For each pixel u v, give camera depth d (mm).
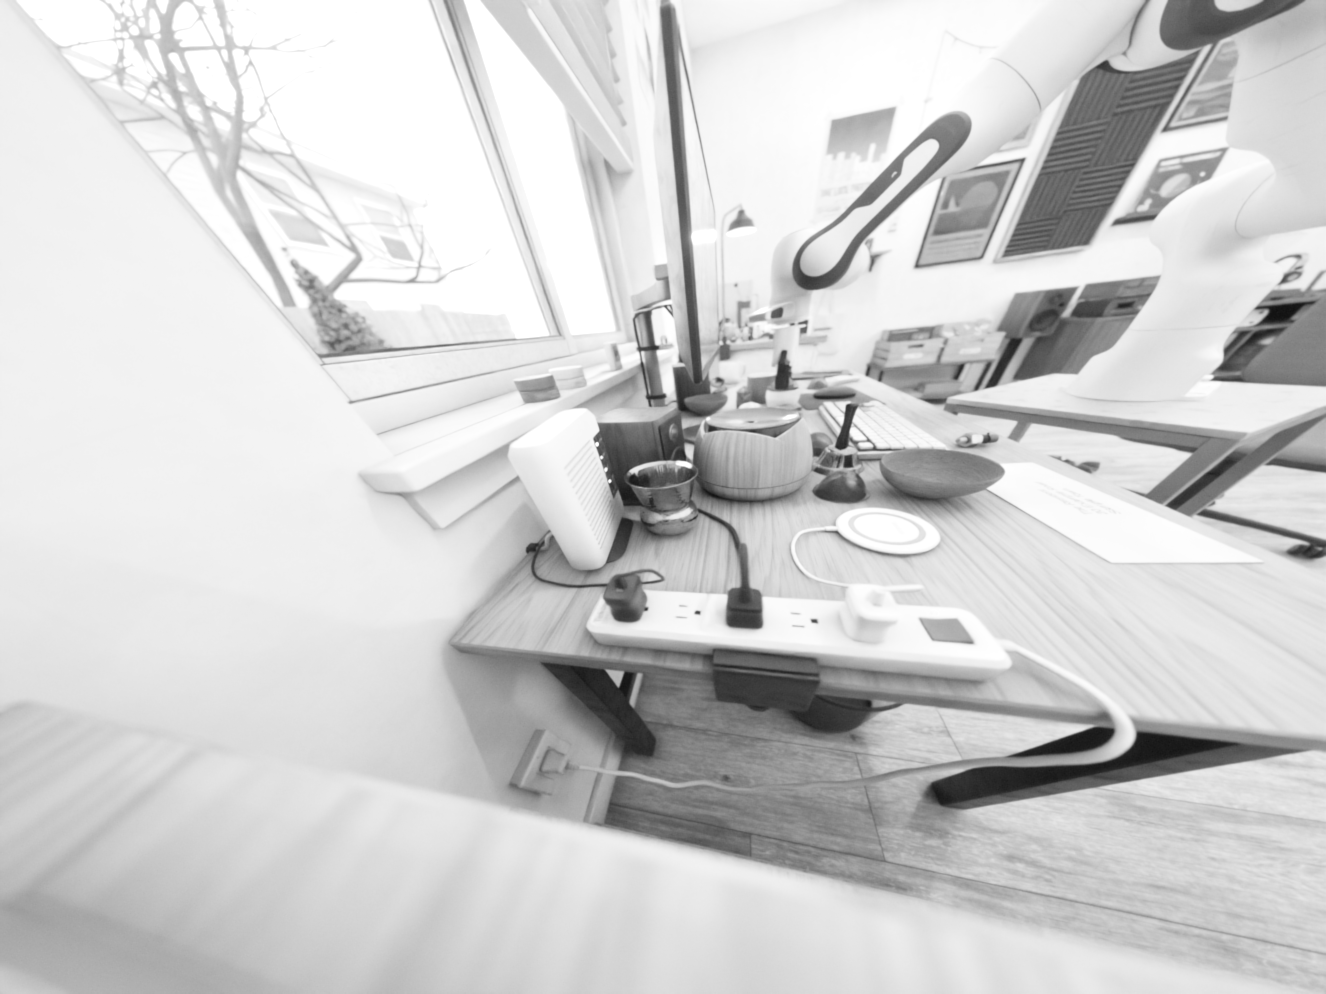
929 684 213
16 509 123
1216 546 289
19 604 124
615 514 395
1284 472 1418
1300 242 2067
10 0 172
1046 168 1998
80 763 92
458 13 446
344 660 226
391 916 60
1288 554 1029
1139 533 313
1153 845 537
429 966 55
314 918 61
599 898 60
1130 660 213
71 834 77
